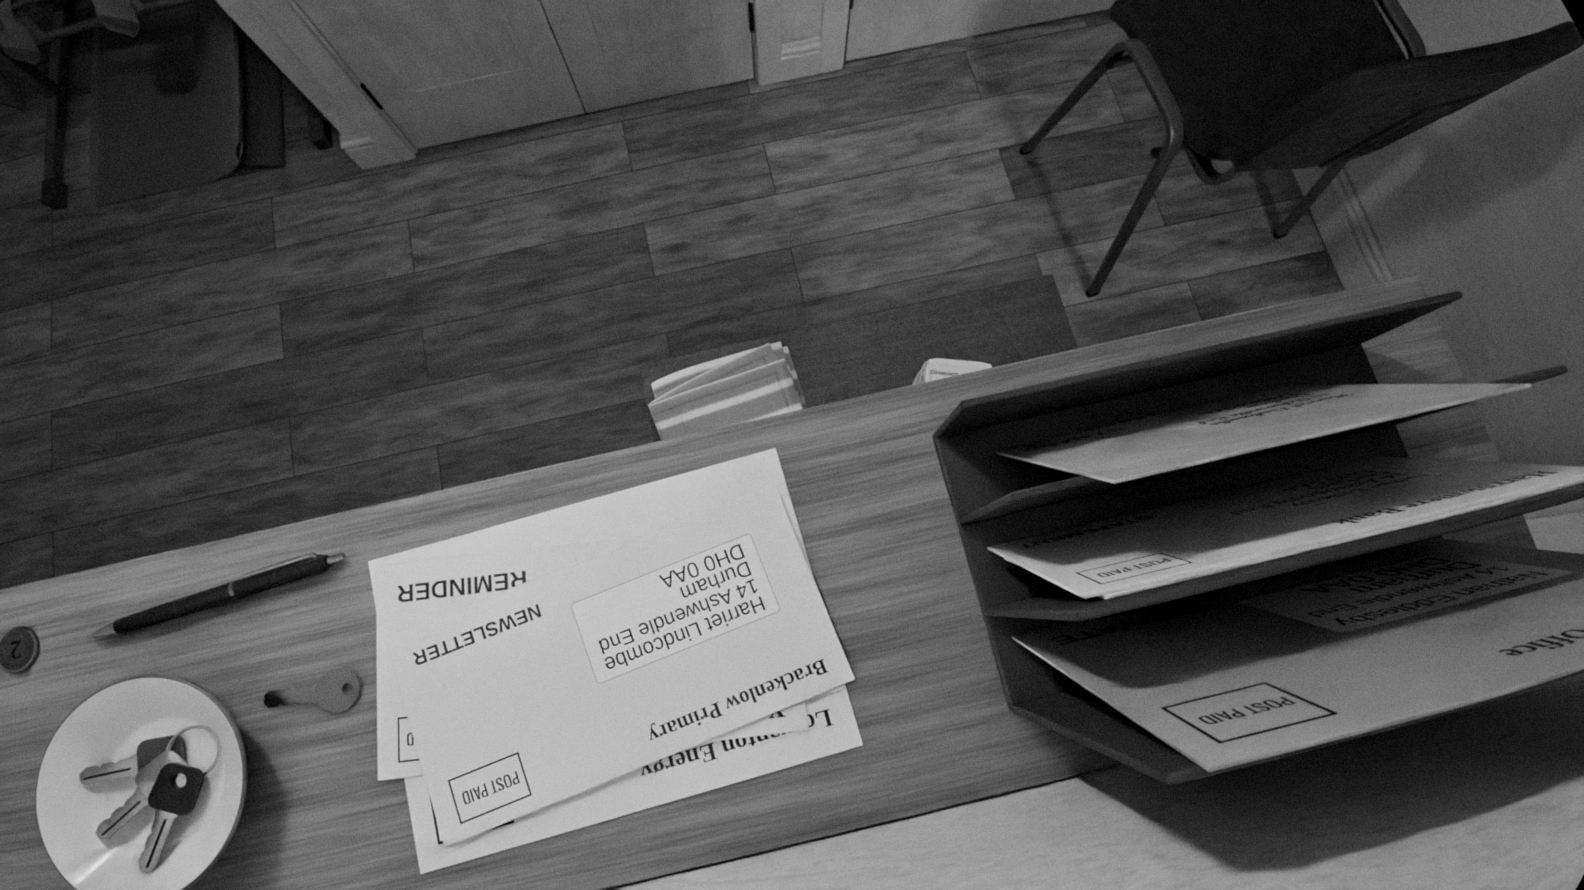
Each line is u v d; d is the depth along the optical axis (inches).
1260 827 10.26
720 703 14.44
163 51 76.08
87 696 14.87
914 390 15.93
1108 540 13.30
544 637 14.77
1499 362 55.75
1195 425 13.25
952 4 69.41
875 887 11.33
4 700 14.88
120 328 69.54
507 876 14.01
